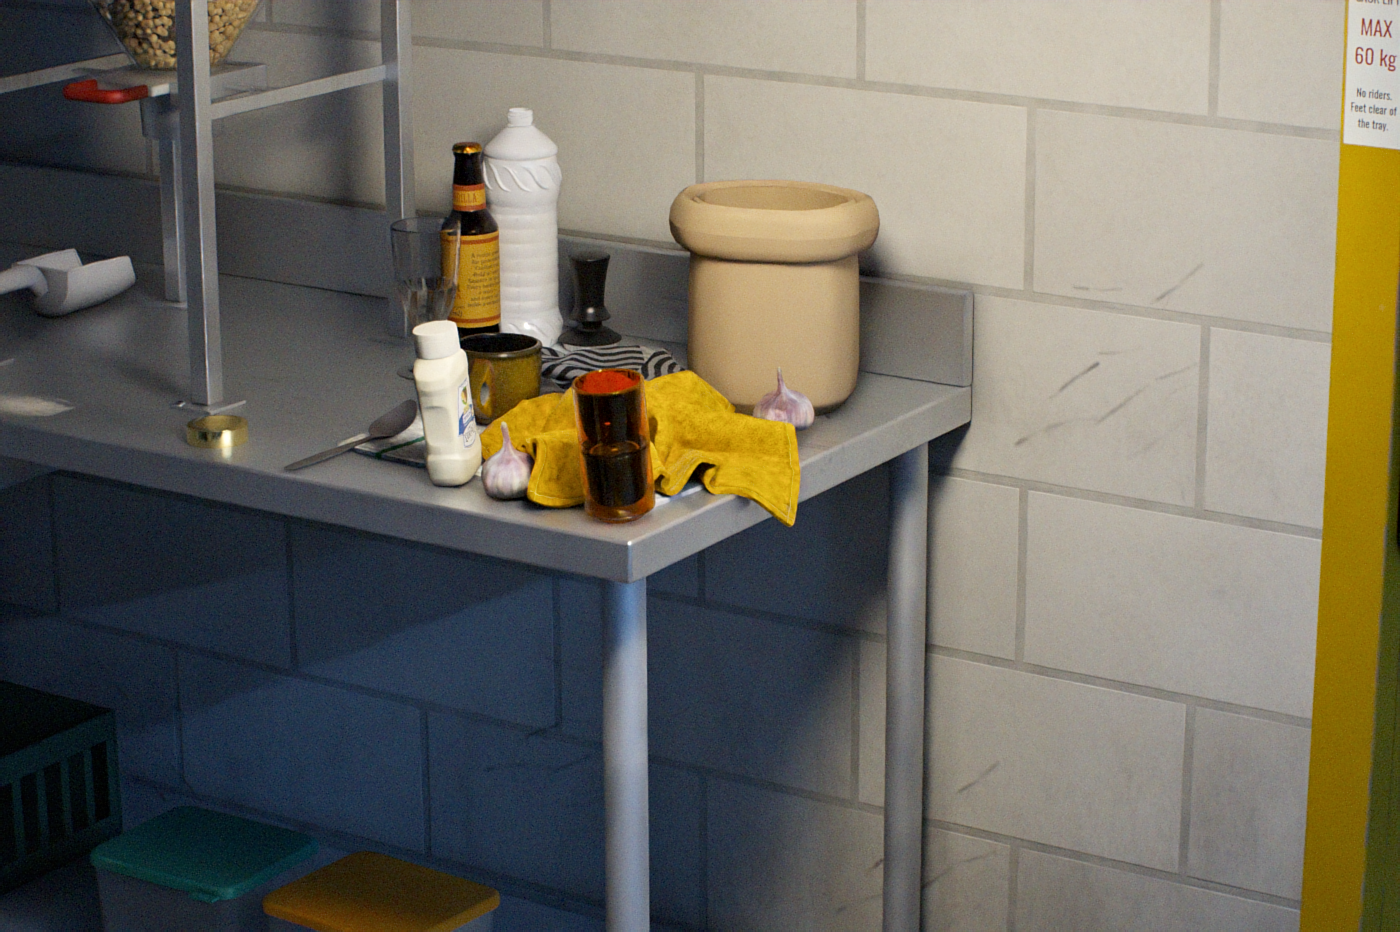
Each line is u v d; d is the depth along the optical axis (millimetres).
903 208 3409
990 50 3309
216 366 3328
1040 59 3281
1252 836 3354
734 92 3490
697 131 3527
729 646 3665
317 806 4073
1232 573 3297
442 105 3708
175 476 3178
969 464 3438
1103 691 3412
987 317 3385
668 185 3564
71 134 4037
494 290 3493
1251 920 3378
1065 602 3413
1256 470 3255
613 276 3606
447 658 3897
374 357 3531
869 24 3379
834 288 3249
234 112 3321
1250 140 3175
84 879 3929
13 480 3651
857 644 3569
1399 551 2752
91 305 3744
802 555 3582
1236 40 3158
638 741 3002
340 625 3979
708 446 3102
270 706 4077
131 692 4208
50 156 4065
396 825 4007
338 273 3822
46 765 3915
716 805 3728
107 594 4190
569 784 3840
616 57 3562
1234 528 3284
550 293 3551
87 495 4168
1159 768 3397
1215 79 3180
